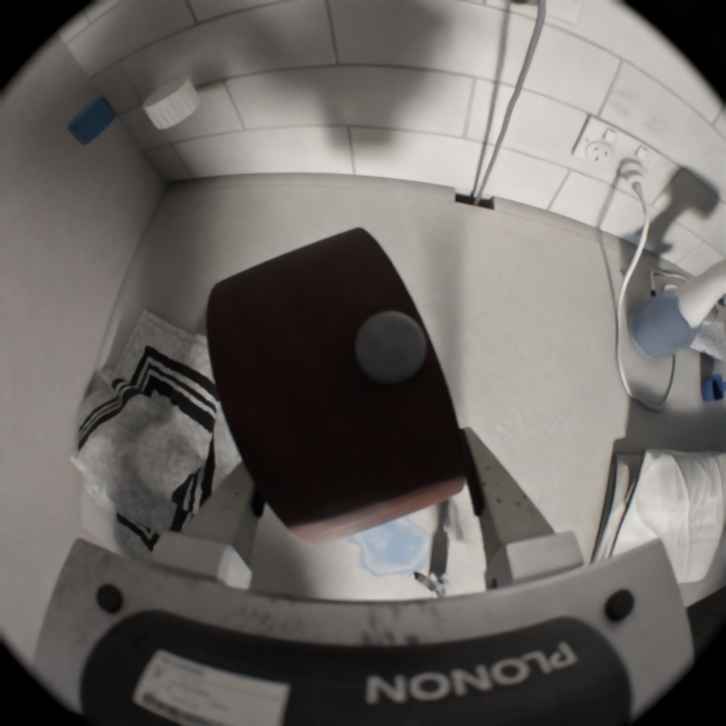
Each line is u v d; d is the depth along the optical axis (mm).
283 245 443
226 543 67
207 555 63
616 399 356
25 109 129
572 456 349
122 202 412
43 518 304
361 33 212
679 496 265
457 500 354
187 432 371
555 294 395
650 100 150
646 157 226
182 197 492
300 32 213
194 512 333
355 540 353
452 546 342
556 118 255
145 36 172
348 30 209
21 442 279
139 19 138
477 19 163
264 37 218
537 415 365
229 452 384
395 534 351
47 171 234
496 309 397
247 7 169
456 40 199
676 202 263
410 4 164
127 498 342
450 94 277
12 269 233
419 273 416
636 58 108
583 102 213
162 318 439
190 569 59
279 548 358
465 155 371
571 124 253
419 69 252
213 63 250
